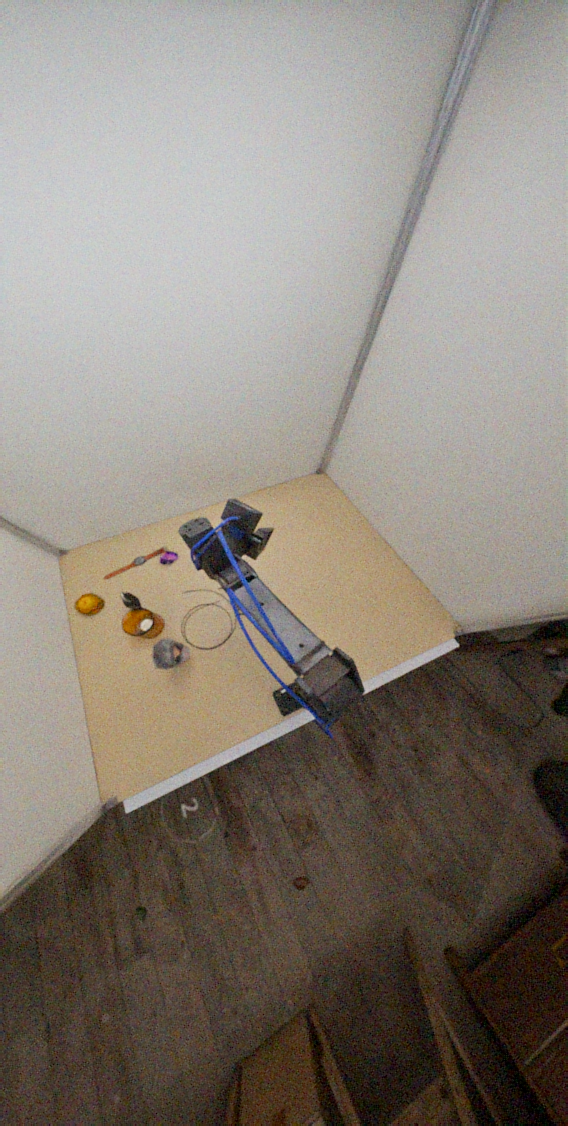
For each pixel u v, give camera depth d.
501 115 0.341
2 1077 0.870
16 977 0.966
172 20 0.261
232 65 0.291
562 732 1.315
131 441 0.640
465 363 0.490
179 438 0.685
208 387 0.597
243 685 0.705
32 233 0.335
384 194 0.430
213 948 0.996
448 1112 0.660
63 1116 0.837
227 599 0.820
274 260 0.449
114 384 0.519
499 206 0.374
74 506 0.748
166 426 0.641
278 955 0.987
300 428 0.824
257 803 1.193
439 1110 0.668
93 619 0.792
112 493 0.761
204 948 0.996
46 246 0.348
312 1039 0.869
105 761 0.628
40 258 0.354
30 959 0.985
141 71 0.276
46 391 0.487
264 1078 0.818
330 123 0.349
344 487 1.001
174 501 0.897
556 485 0.449
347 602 0.813
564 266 0.347
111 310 0.425
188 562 0.882
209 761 0.630
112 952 0.992
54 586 0.800
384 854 1.113
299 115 0.335
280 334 0.557
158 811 1.181
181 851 1.120
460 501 0.614
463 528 0.636
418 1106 0.686
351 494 0.980
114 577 0.857
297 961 0.981
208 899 1.055
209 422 0.678
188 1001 0.939
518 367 0.428
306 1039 0.855
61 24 0.244
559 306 0.365
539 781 1.180
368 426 0.766
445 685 1.418
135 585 0.843
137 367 0.509
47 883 1.078
